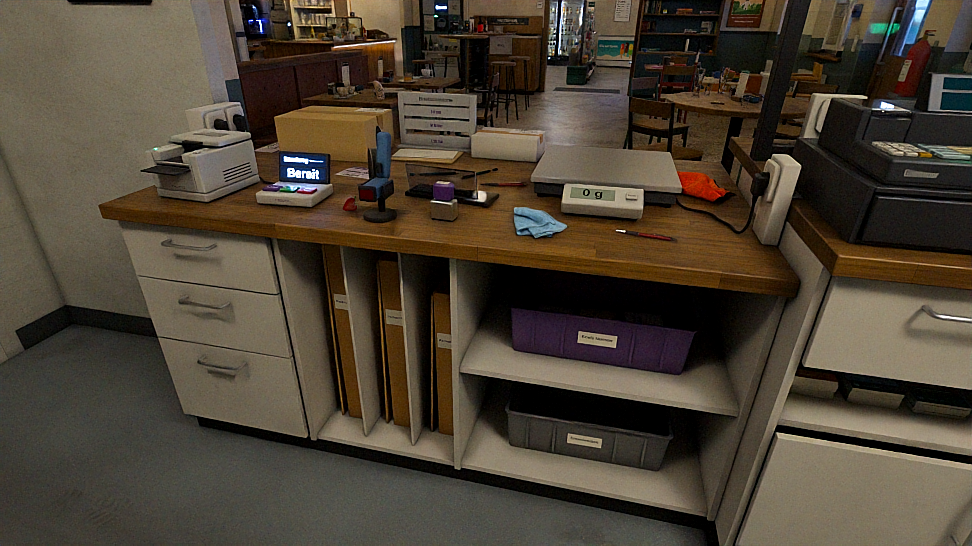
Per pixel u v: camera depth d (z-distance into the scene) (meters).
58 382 1.995
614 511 1.500
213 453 1.681
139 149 1.843
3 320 2.090
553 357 1.395
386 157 1.238
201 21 1.599
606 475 1.484
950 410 1.091
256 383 1.536
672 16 8.802
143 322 2.250
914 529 1.089
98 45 1.693
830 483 1.088
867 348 0.939
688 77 8.799
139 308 2.224
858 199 0.883
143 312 2.229
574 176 1.389
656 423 1.619
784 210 1.099
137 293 2.184
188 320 1.483
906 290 0.877
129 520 1.456
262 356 1.477
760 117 1.399
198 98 1.693
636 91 9.092
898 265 0.841
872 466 1.045
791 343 1.007
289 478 1.594
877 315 0.908
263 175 1.595
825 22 6.581
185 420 1.816
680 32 8.879
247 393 1.566
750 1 8.444
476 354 1.403
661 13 8.820
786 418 1.091
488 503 1.520
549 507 1.510
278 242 1.304
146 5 1.590
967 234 0.841
